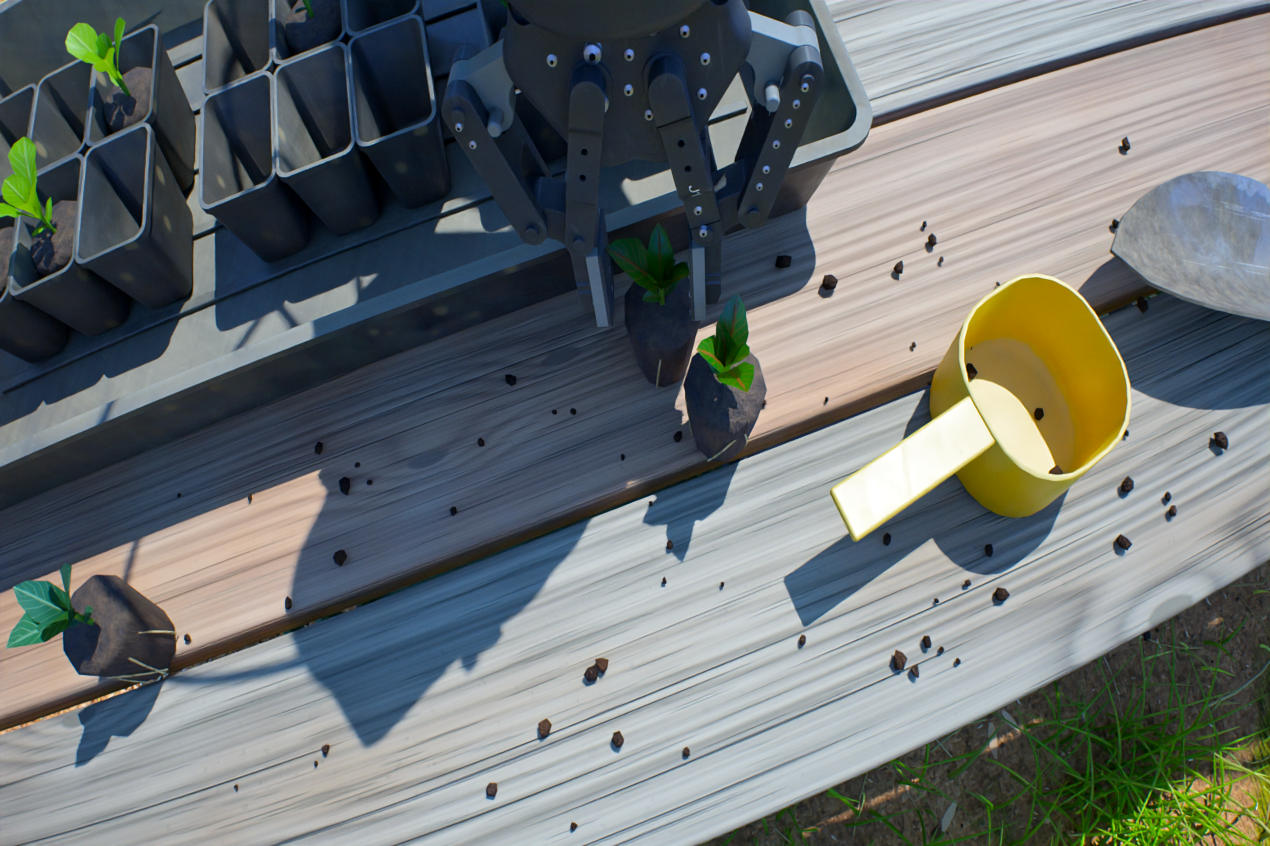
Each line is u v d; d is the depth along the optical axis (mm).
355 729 317
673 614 328
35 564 348
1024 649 315
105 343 383
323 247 395
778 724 310
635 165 407
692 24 221
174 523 353
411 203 396
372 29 374
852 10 442
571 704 317
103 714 322
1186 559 323
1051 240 382
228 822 305
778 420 356
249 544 348
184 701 323
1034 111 411
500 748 312
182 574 344
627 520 343
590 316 380
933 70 424
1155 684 848
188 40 462
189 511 355
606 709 316
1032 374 355
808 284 380
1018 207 390
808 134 385
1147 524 329
